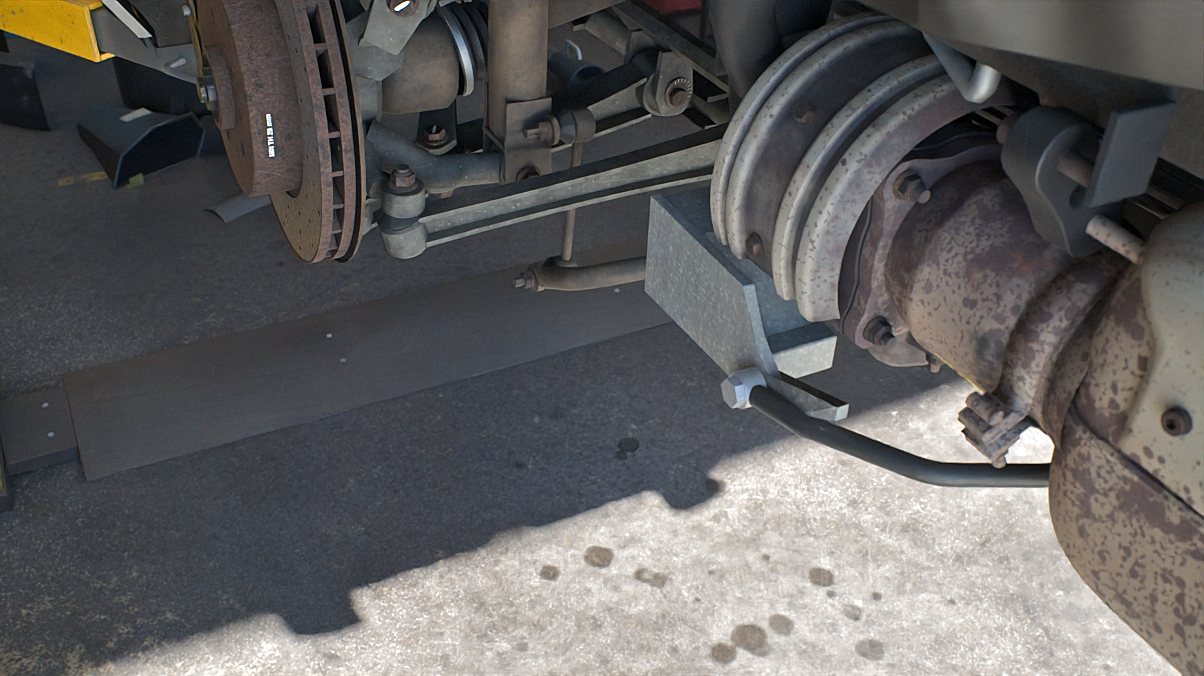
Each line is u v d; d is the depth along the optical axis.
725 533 2.574
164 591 2.379
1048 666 2.306
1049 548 2.573
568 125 1.044
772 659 2.295
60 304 3.198
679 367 3.067
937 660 2.308
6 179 3.760
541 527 2.568
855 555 2.534
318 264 3.413
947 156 0.624
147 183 3.772
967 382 3.060
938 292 0.604
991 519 2.641
